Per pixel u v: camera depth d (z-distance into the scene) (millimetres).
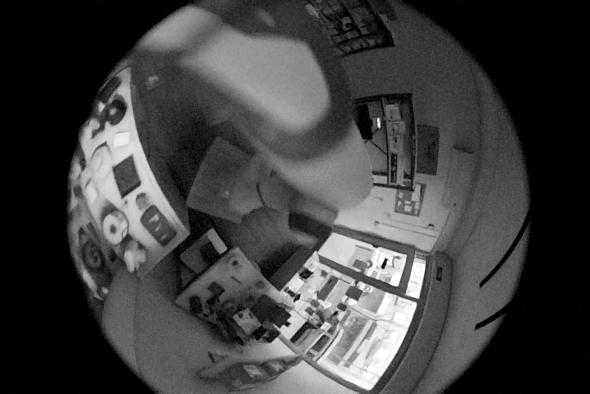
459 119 586
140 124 286
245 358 336
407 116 1114
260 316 857
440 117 788
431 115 868
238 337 727
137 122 238
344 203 171
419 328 905
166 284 547
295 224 259
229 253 760
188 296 556
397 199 1892
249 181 459
